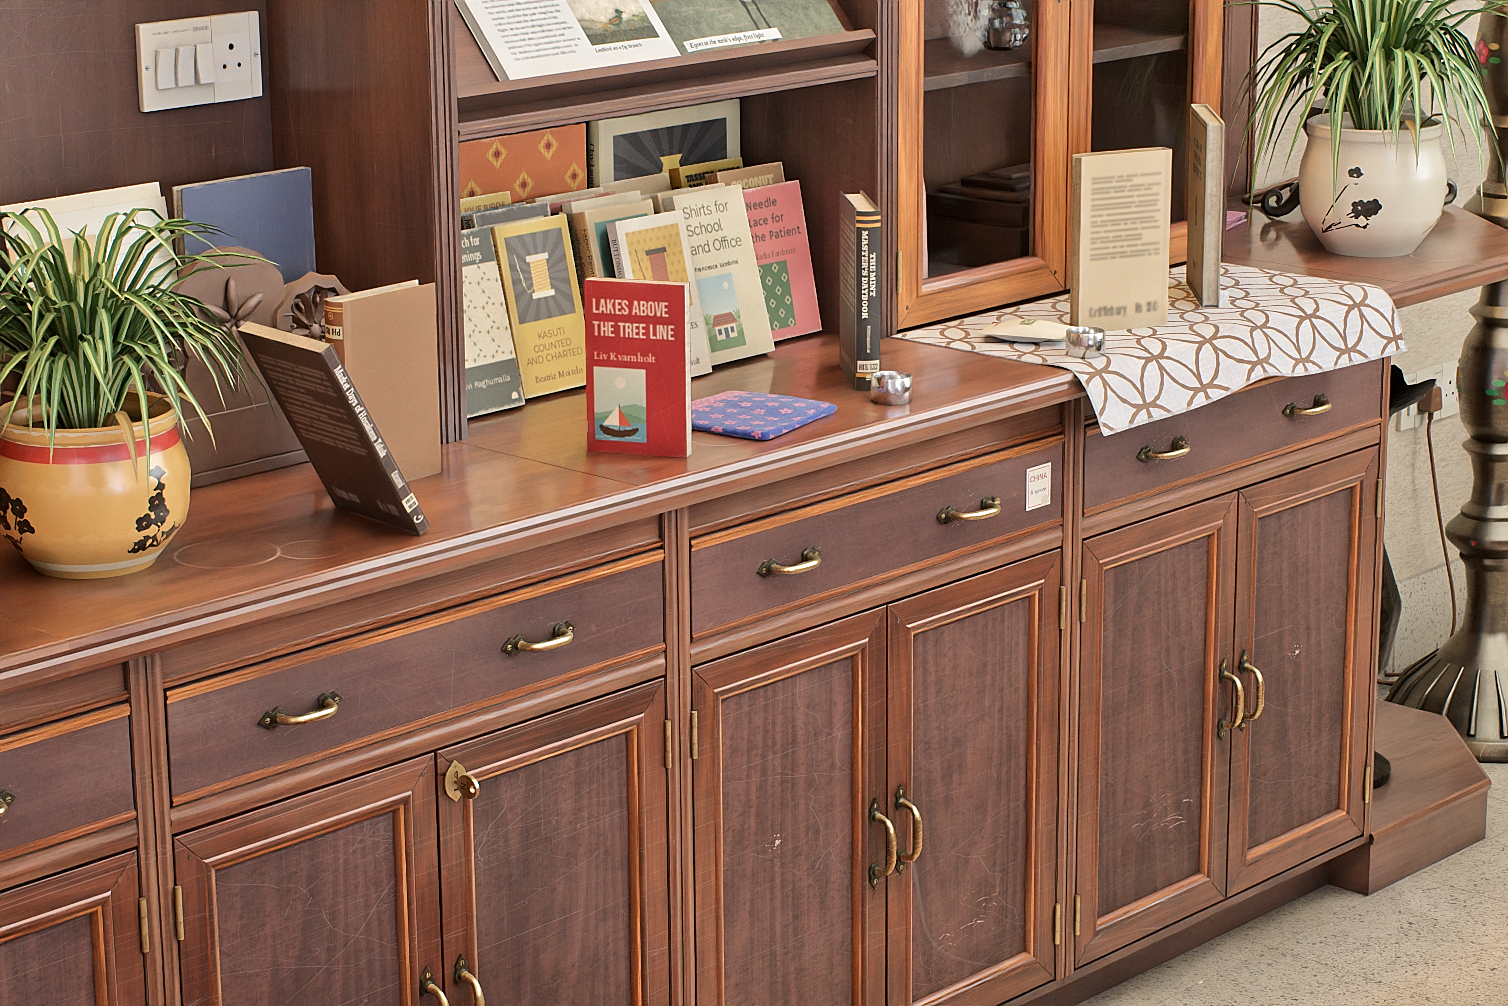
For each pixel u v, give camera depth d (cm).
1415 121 441.0
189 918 297.0
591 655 328.5
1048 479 377.3
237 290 324.8
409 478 327.4
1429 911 439.3
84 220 324.3
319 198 347.6
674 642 336.6
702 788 343.9
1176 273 424.6
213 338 323.1
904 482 358.8
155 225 298.7
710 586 339.4
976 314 401.7
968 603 370.8
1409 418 525.0
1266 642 417.4
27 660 275.1
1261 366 389.5
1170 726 405.2
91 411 294.3
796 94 389.7
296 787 303.7
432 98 332.6
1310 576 422.1
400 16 333.1
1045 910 391.6
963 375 370.2
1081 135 410.0
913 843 367.3
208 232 303.0
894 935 371.5
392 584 303.0
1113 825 400.1
